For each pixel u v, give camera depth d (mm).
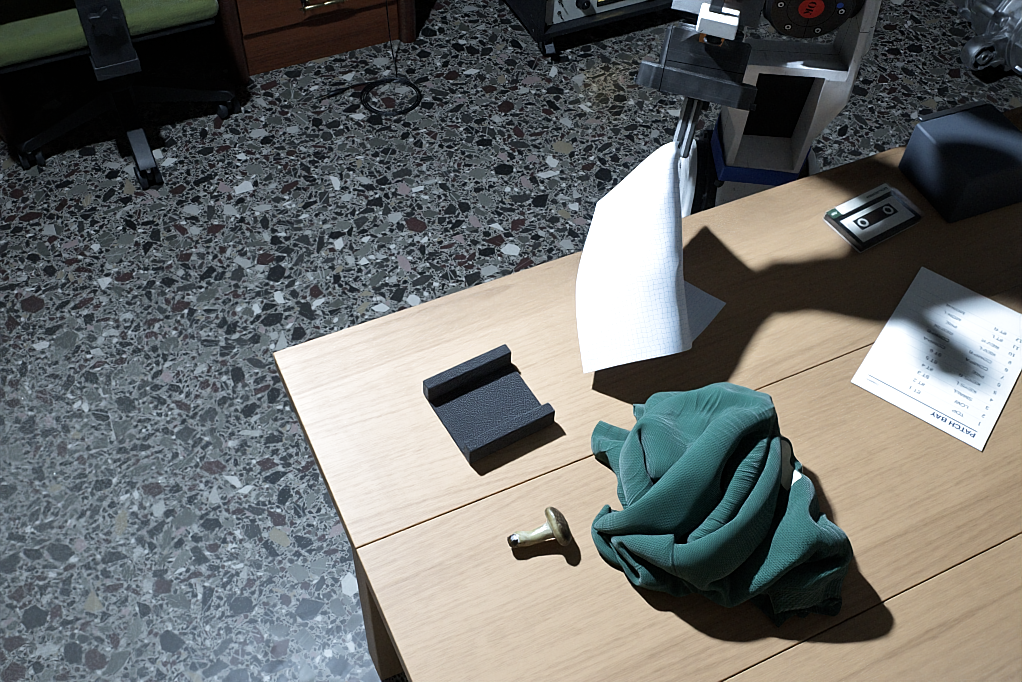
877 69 2755
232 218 2319
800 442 1088
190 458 1940
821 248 1261
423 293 2211
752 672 935
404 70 2663
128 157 2424
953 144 1275
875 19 1266
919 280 1233
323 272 2234
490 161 2469
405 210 2358
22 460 1921
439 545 998
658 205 1076
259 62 2605
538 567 988
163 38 2556
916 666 944
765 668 937
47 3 2085
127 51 2080
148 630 1735
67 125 2356
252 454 1952
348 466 1046
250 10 2473
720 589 946
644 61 1061
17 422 1971
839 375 1144
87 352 2078
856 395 1128
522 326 1166
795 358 1156
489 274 2252
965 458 1085
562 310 1183
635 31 2808
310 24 2589
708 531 941
